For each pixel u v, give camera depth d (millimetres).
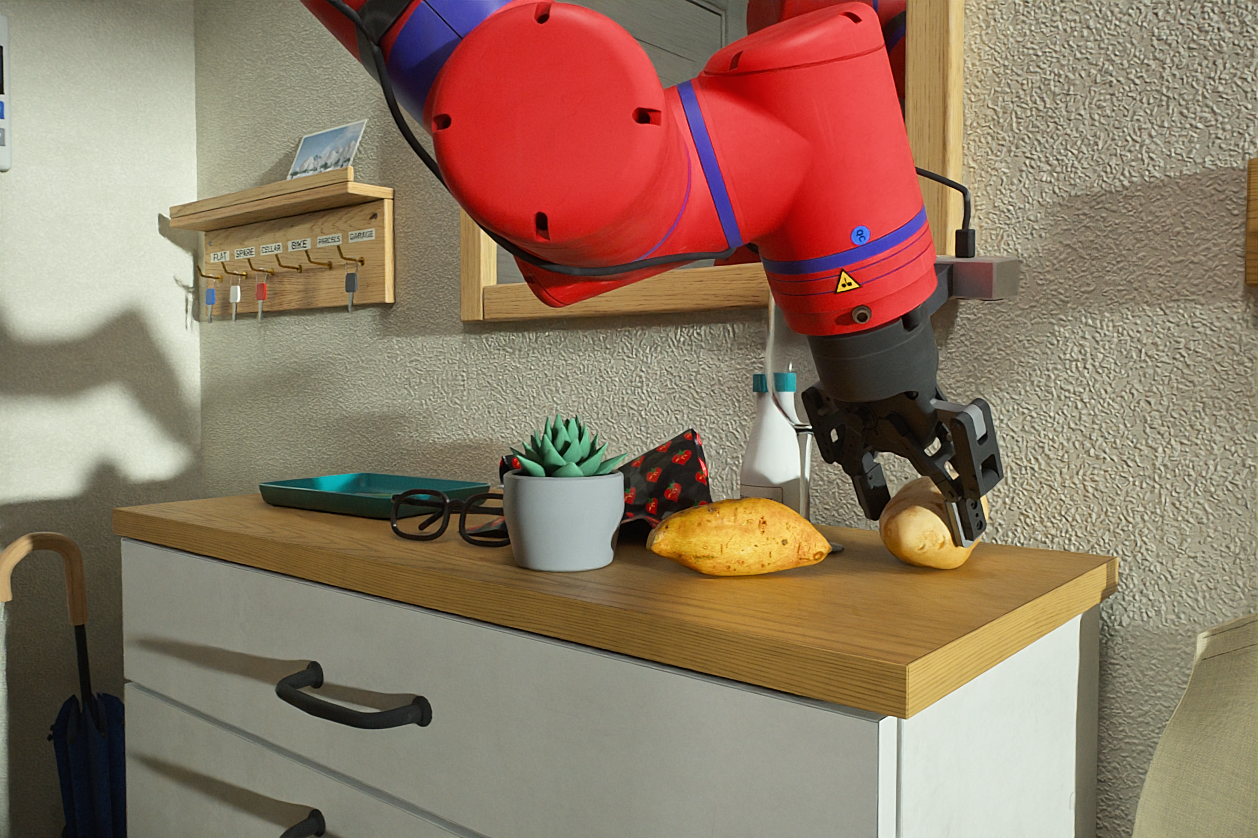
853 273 569
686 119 551
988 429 607
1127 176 726
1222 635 638
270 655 813
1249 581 685
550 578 650
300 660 784
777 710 504
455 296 1207
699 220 562
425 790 688
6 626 1412
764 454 802
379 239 1274
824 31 522
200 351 1613
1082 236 747
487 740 645
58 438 1457
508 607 626
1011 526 787
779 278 598
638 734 563
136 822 983
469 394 1196
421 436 1257
